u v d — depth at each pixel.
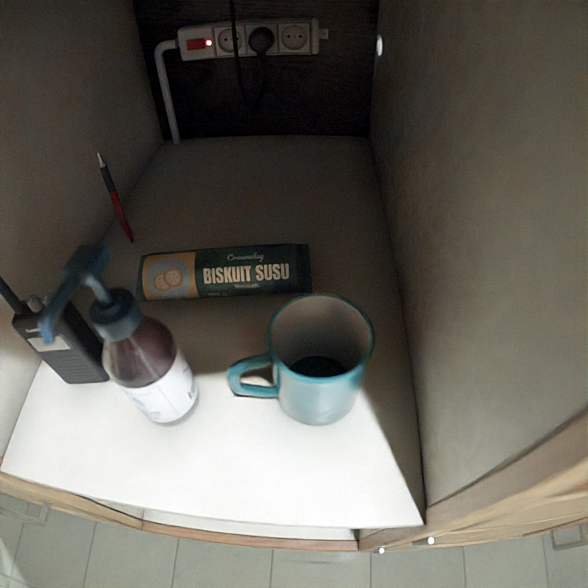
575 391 0.114
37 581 0.579
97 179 0.475
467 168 0.221
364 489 0.284
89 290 0.438
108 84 0.465
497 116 0.173
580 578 0.536
